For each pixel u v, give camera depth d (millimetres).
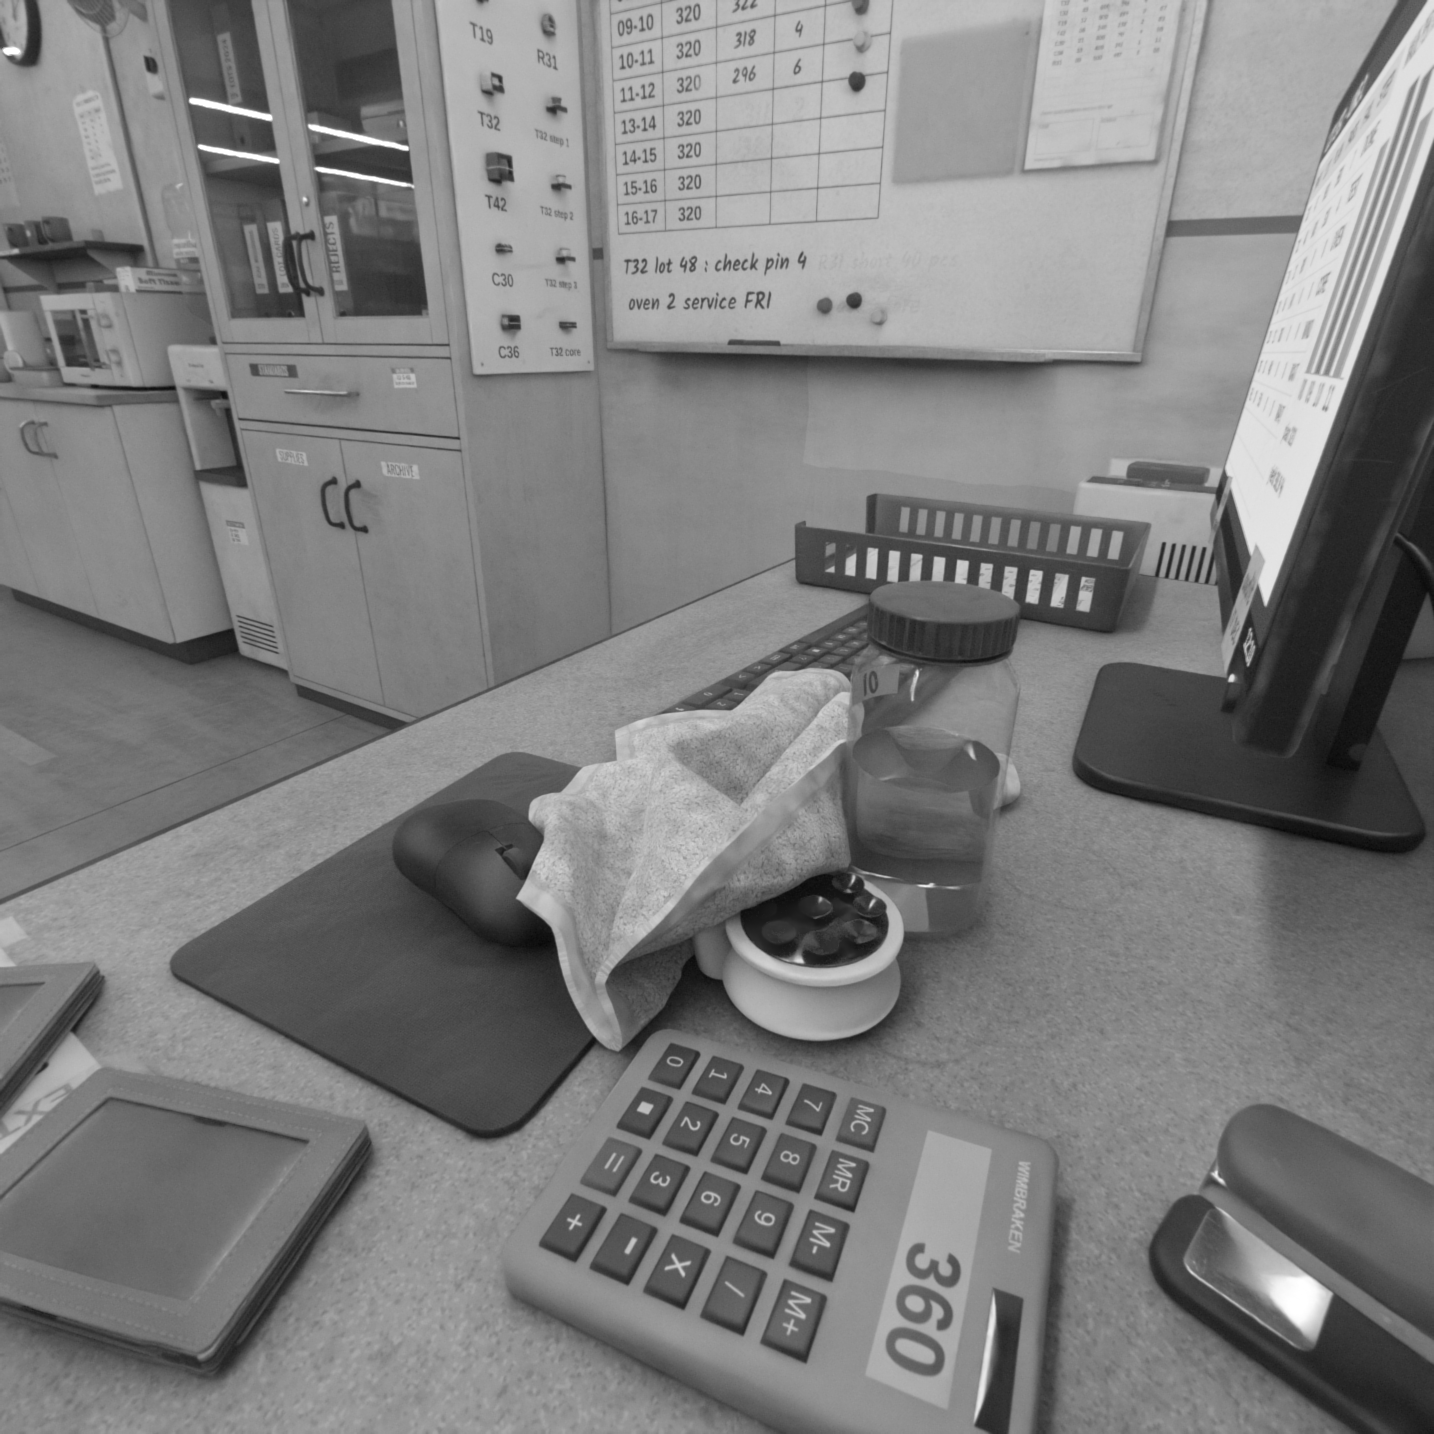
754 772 428
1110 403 1492
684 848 349
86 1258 227
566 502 2045
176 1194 245
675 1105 275
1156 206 1343
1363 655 484
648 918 340
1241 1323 218
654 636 753
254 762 2106
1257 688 301
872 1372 198
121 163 2766
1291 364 446
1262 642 304
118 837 1779
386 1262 238
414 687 2150
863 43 1464
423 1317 225
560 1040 312
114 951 358
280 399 2031
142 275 2410
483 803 404
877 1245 228
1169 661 714
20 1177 247
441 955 354
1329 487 270
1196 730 556
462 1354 217
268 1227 234
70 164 2924
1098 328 1447
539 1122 283
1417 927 385
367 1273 235
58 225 2888
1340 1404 201
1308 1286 226
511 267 1724
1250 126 1259
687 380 1929
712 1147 259
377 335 1778
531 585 2006
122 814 1865
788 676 534
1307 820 452
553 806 401
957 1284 217
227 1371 212
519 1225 238
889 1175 248
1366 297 287
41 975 325
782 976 304
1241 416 682
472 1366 214
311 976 341
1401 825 446
